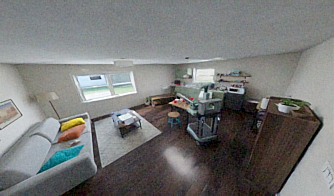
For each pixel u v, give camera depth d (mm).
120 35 691
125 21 501
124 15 447
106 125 2719
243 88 2969
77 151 1396
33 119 1981
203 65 4139
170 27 598
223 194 1135
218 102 1646
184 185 1240
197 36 792
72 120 2251
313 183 636
